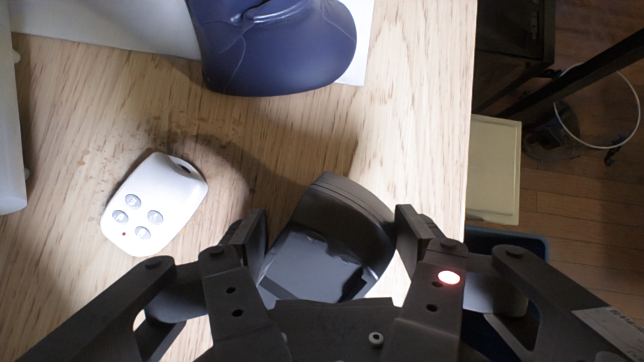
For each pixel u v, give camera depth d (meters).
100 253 0.187
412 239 0.115
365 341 0.065
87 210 0.190
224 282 0.078
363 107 0.212
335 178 0.149
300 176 0.202
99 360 0.069
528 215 1.152
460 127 0.214
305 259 0.136
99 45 0.207
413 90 0.216
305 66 0.195
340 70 0.207
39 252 0.185
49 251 0.185
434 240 0.104
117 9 0.210
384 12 0.225
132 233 0.176
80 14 0.208
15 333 0.177
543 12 0.759
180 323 0.100
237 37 0.162
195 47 0.209
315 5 0.160
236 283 0.077
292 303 0.079
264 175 0.200
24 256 0.184
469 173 0.707
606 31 1.302
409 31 0.224
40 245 0.185
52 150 0.195
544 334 0.077
